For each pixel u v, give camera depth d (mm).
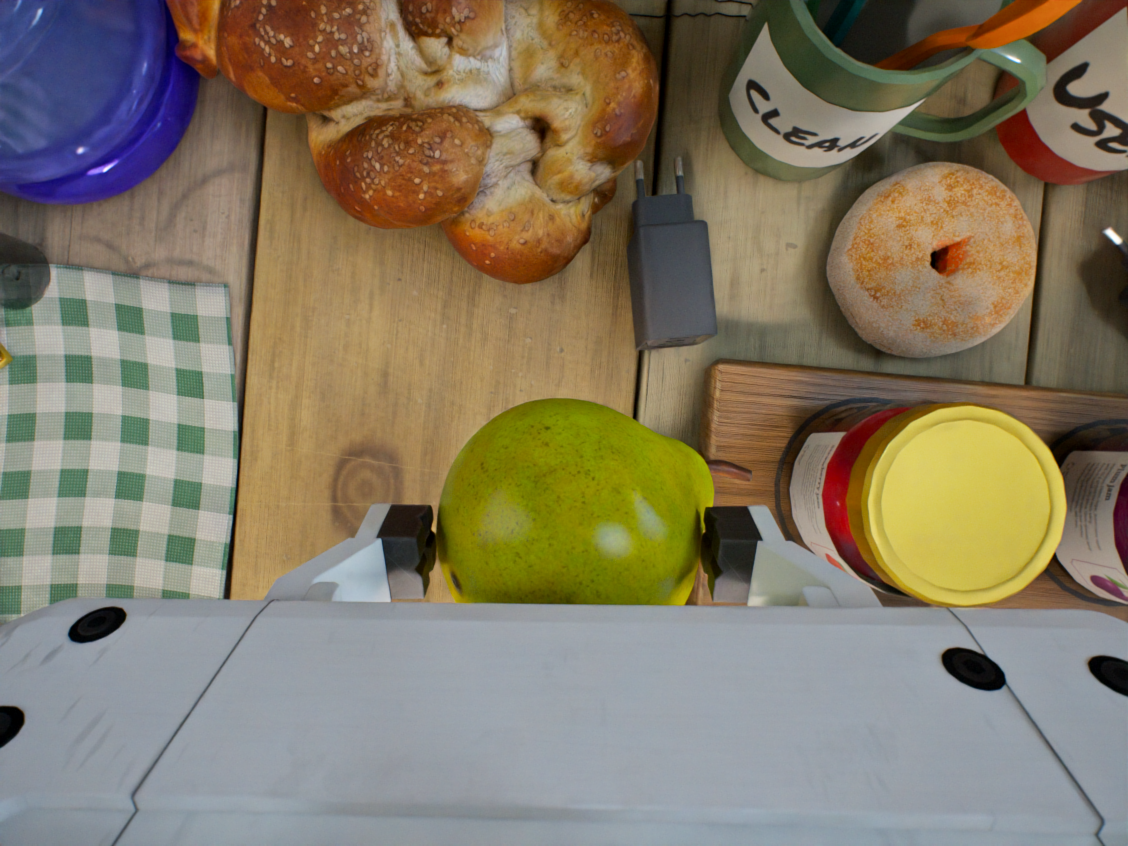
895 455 218
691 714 88
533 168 276
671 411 311
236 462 310
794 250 310
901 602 286
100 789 80
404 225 269
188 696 92
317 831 77
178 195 309
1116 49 240
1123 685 91
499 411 311
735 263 310
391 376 311
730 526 145
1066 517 267
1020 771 80
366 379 311
